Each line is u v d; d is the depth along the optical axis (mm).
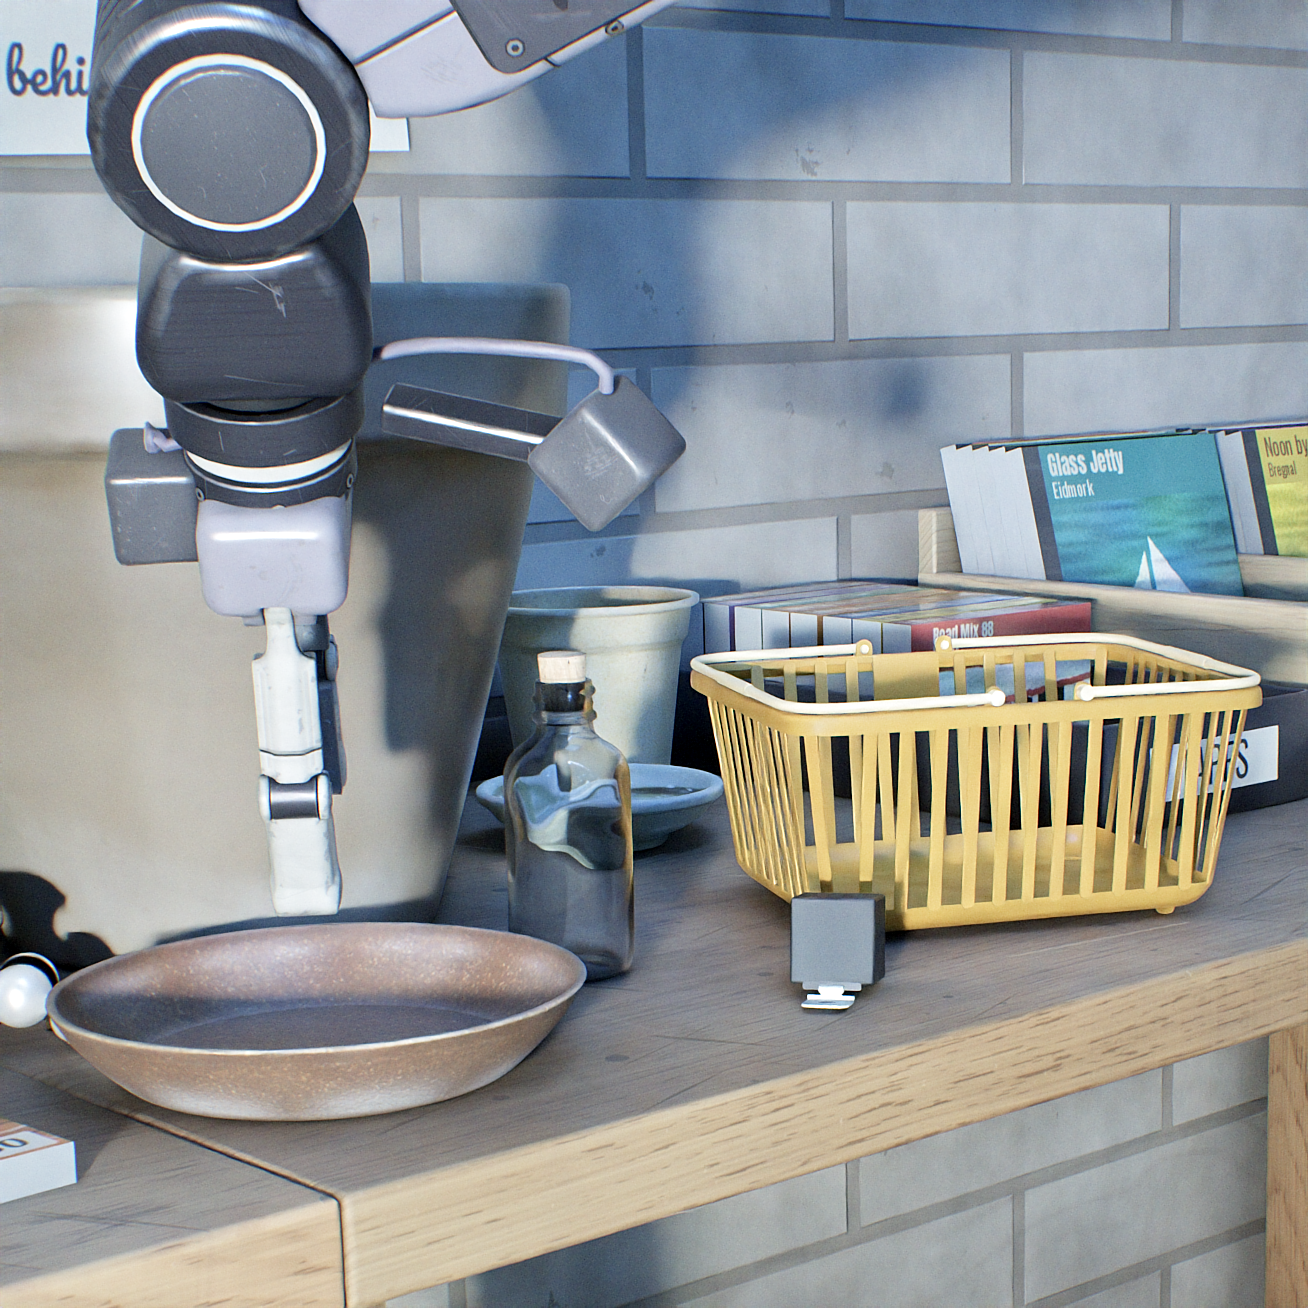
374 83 590
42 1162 691
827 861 918
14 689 870
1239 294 1582
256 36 575
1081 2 1464
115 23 587
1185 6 1519
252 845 888
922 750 1161
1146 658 1032
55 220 1093
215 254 605
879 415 1405
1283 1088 1655
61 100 1084
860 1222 1474
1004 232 1448
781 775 932
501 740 1273
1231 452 1451
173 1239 656
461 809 964
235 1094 731
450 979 848
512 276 1243
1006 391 1465
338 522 661
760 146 1329
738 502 1350
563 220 1257
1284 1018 933
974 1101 835
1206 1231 1677
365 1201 689
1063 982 882
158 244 624
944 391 1434
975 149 1426
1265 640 1231
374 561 871
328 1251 683
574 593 1237
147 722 866
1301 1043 1640
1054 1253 1585
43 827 890
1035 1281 1577
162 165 587
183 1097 739
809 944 863
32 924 916
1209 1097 1662
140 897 892
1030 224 1460
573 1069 793
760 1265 1429
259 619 675
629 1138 744
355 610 873
